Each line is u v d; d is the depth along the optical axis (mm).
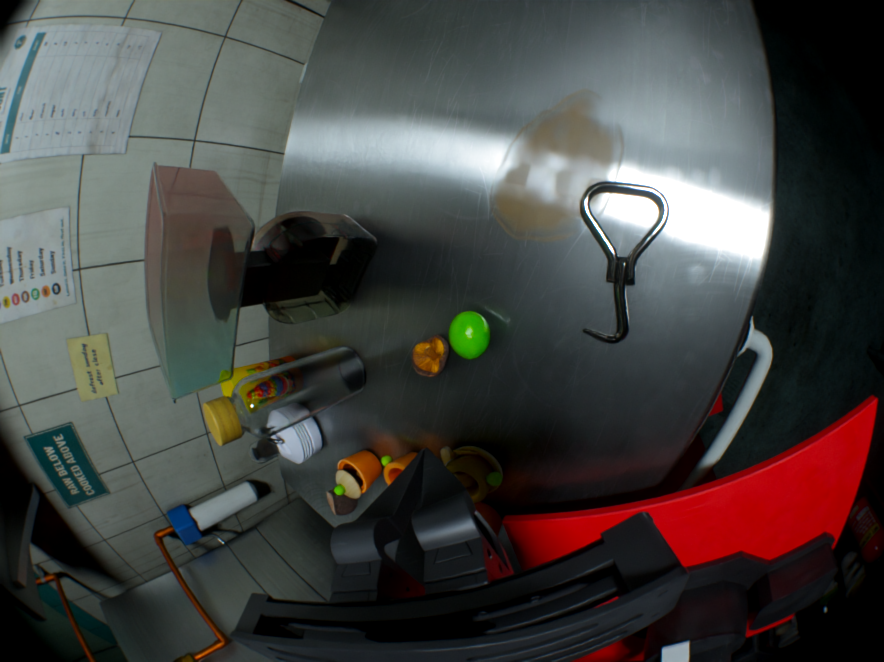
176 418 442
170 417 429
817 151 314
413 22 256
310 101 365
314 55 350
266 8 294
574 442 250
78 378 243
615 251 203
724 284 162
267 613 59
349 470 394
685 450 193
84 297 244
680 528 162
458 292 291
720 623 73
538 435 269
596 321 227
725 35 93
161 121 268
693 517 155
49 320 186
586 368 237
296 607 62
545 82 207
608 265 215
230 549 485
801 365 508
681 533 160
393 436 375
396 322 339
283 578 471
